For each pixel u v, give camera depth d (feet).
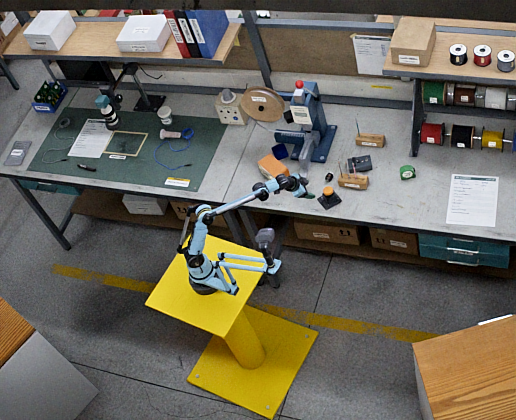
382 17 11.046
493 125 11.198
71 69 13.195
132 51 11.982
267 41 11.990
